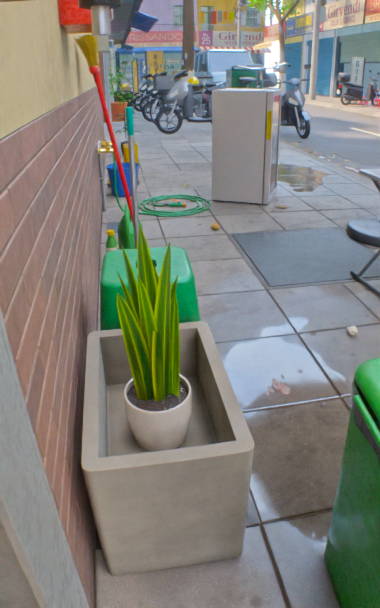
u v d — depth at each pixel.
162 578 0.889
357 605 0.715
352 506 0.734
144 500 0.782
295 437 1.262
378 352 1.628
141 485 0.761
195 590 0.864
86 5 0.256
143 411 0.897
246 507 0.850
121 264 1.248
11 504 0.158
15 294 0.539
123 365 1.156
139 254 0.833
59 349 0.834
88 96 2.497
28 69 0.694
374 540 0.640
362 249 2.561
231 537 0.884
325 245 2.621
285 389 1.456
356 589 0.719
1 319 0.177
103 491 0.754
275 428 1.299
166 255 0.760
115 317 1.166
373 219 2.825
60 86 1.137
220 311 1.935
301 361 1.596
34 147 0.726
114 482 0.747
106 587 0.870
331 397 1.415
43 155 0.816
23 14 0.661
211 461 0.760
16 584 0.261
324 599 0.833
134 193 1.716
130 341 0.859
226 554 0.913
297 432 1.280
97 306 2.020
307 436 1.263
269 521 1.017
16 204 0.574
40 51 0.823
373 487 0.642
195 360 1.186
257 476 1.140
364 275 2.239
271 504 1.057
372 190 3.849
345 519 0.771
